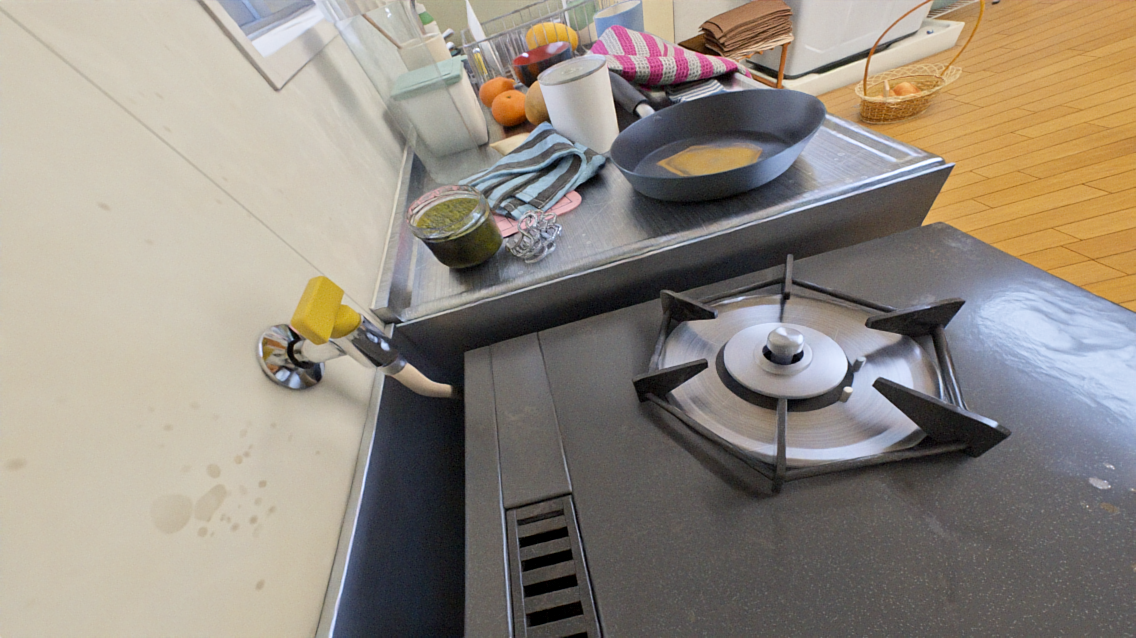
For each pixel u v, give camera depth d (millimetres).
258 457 226
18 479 149
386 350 273
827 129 452
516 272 419
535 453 313
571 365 365
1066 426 247
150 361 196
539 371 370
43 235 181
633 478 281
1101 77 1686
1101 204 1286
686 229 386
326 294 247
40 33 219
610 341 373
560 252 424
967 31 2220
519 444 322
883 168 373
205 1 342
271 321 269
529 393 355
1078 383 261
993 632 200
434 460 376
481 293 400
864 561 224
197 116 286
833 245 408
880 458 242
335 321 245
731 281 387
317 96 466
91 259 192
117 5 269
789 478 246
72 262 185
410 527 310
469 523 289
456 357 453
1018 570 211
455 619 326
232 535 202
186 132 271
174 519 183
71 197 196
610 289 406
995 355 282
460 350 444
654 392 309
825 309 336
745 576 231
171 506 183
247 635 195
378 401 329
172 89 277
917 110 1804
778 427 242
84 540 158
